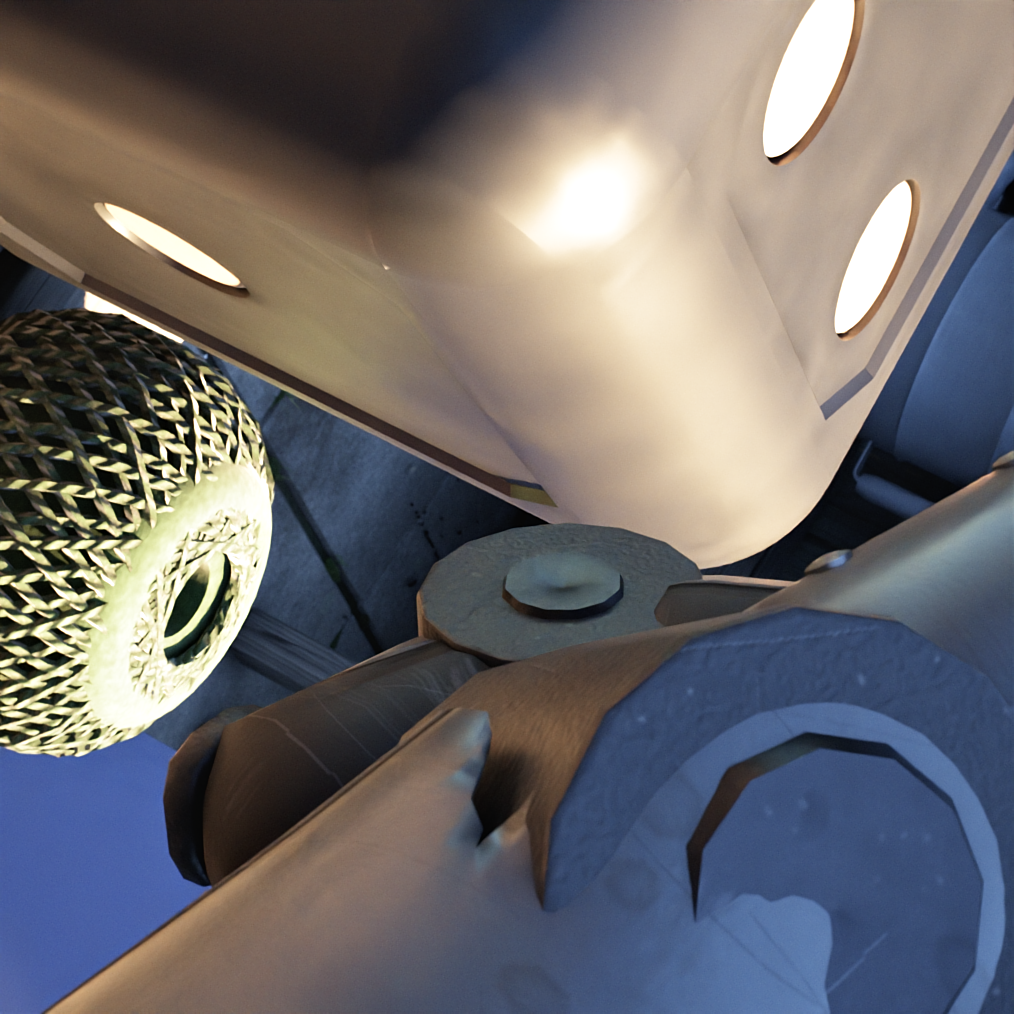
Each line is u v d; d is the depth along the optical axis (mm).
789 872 99
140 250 365
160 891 1049
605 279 286
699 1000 97
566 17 267
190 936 101
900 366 2752
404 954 96
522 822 100
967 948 101
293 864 102
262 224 306
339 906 99
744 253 308
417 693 142
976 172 380
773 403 342
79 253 395
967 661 107
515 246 275
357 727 140
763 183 308
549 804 98
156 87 284
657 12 271
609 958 97
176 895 1050
